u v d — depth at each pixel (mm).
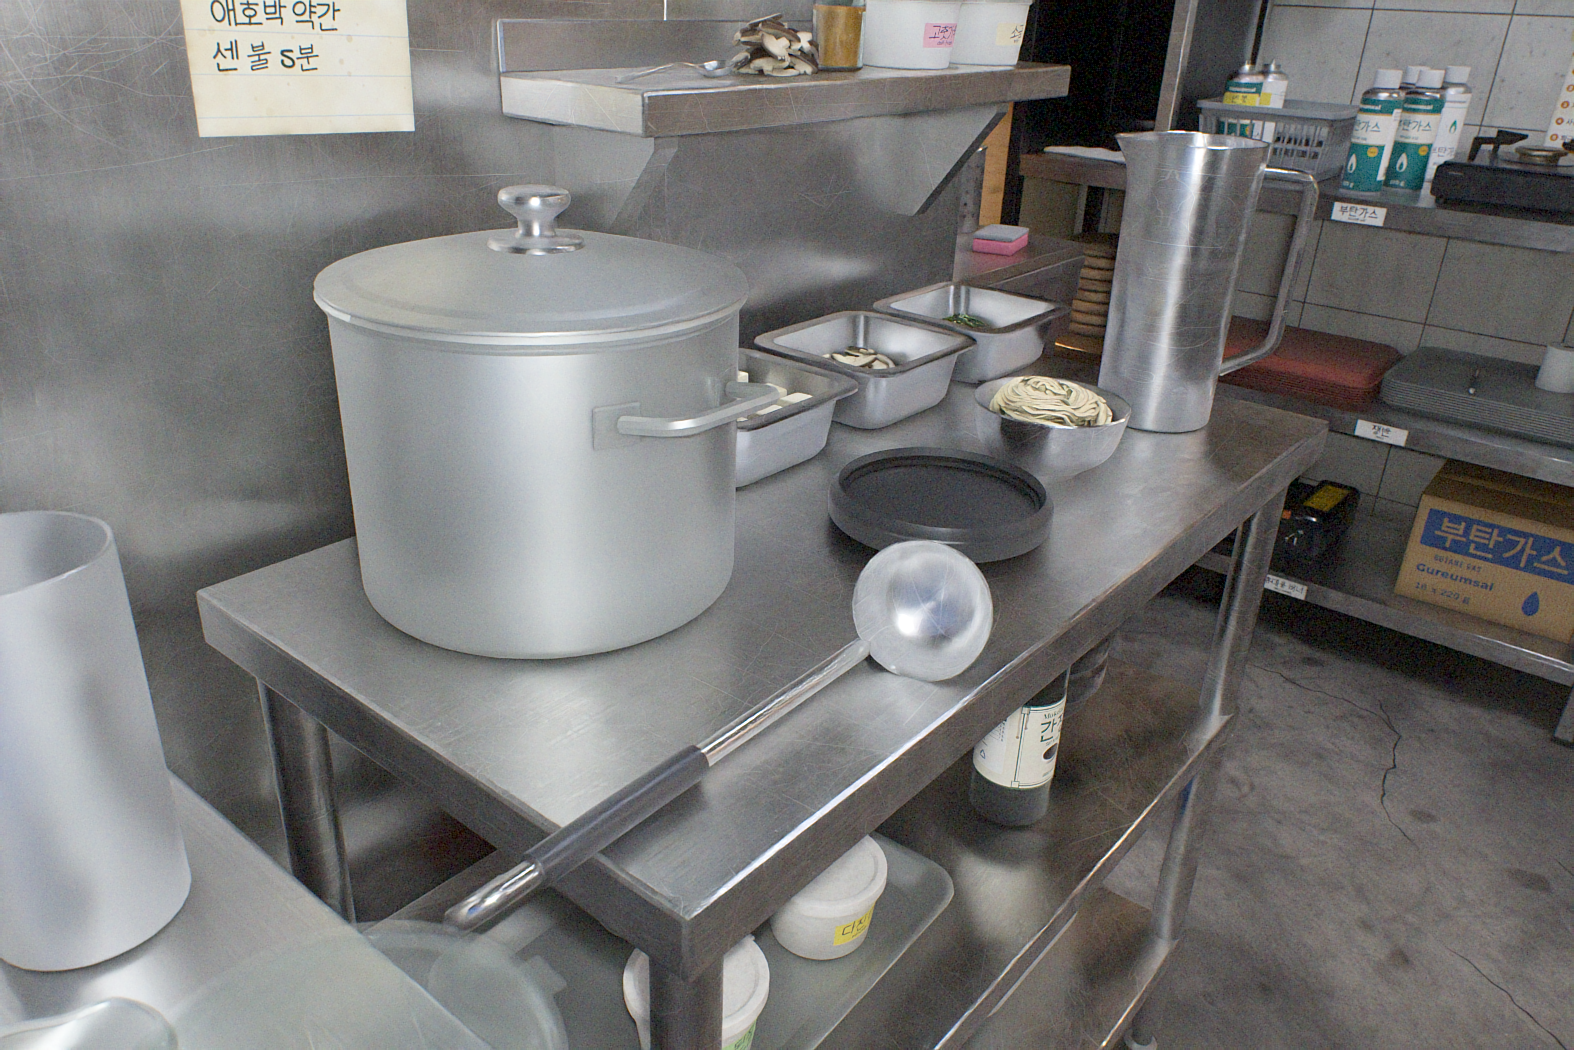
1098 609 795
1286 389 2326
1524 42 2257
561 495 647
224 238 736
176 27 680
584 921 953
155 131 687
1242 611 1212
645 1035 807
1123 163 2388
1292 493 2597
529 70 865
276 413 798
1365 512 2708
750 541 853
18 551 453
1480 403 2120
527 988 889
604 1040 849
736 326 712
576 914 960
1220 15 2326
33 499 696
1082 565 839
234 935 480
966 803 1114
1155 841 1872
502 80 852
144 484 743
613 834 545
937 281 1401
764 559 828
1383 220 2081
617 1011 873
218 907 494
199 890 502
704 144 1034
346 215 794
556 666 691
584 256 683
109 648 429
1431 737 2169
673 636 727
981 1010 905
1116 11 2653
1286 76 2332
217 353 754
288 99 740
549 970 906
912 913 974
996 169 2631
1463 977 1640
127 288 701
